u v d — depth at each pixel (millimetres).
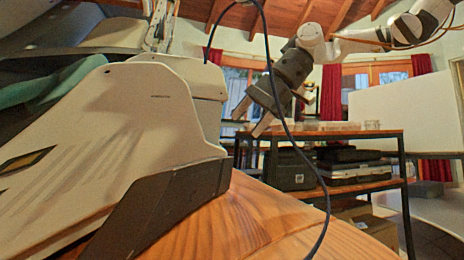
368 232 1615
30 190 498
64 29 1371
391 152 2273
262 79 614
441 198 2372
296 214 379
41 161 505
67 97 529
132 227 380
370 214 1930
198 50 3850
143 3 1188
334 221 346
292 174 1525
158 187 393
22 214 493
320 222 348
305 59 635
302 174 1547
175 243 373
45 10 1170
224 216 400
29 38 1159
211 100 692
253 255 293
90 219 523
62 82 1043
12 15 1088
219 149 608
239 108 582
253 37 4452
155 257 364
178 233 395
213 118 653
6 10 1063
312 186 1536
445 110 1954
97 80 546
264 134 1585
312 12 4790
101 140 523
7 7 1059
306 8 4556
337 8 4943
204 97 664
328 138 1675
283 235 319
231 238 334
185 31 3920
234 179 657
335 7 4913
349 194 1589
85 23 1484
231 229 355
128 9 1611
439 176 3745
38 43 1305
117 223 386
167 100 587
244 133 1957
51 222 497
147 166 535
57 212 499
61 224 498
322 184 318
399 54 4838
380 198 2491
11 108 1127
